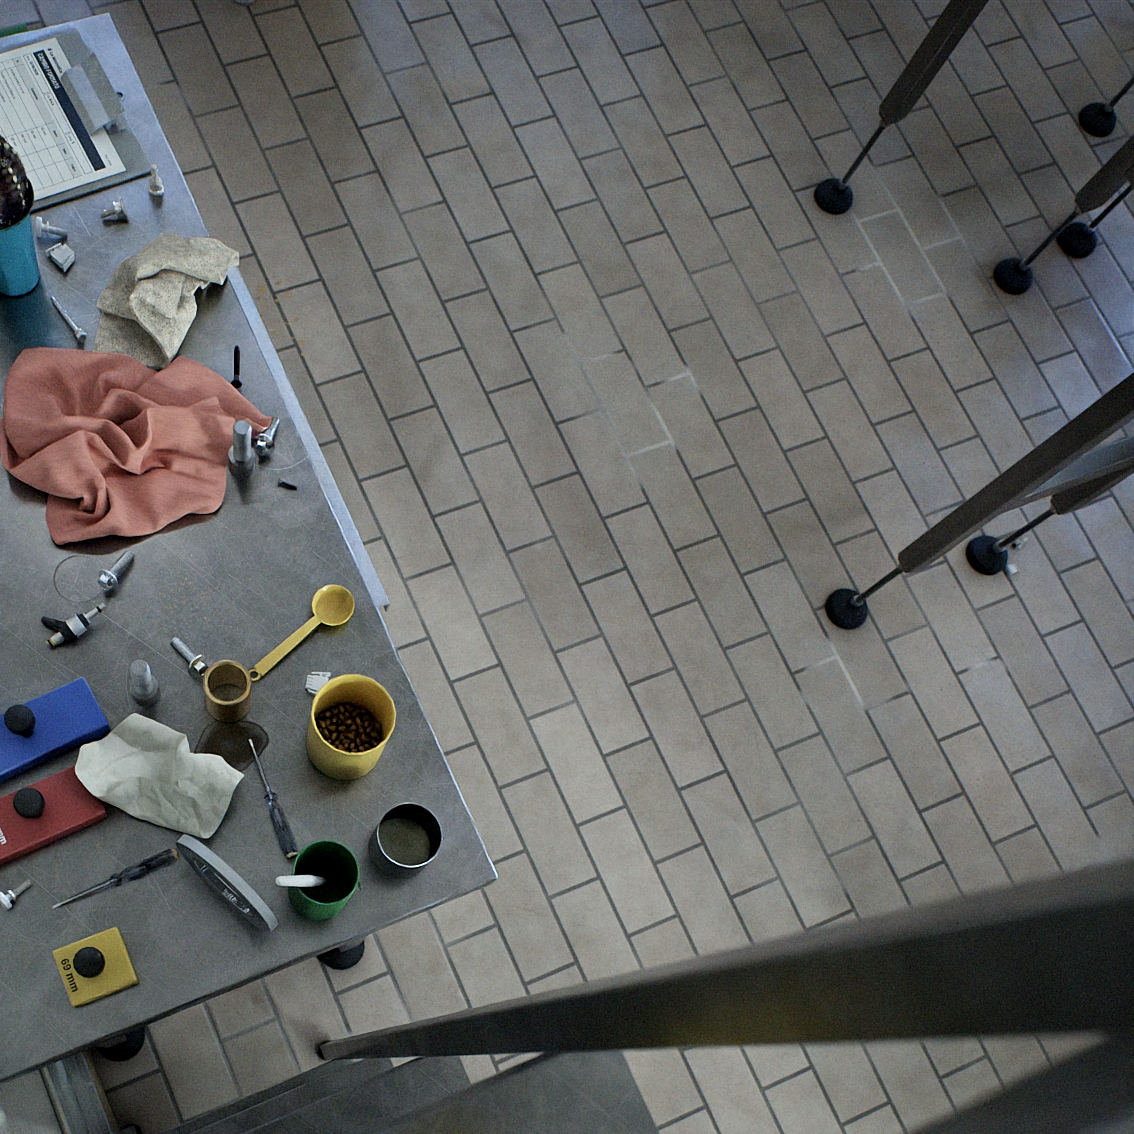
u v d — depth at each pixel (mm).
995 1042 1940
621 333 2182
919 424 2208
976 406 2232
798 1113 1876
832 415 2191
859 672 2072
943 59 1973
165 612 998
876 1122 1887
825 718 2044
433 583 2022
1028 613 2138
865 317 2252
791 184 2306
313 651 1004
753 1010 297
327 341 2109
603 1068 480
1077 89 2445
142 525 1007
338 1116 817
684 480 2124
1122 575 2180
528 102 2282
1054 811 2051
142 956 926
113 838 946
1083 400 2263
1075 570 2171
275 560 1020
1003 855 2021
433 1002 1853
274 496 1035
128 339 1051
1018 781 2057
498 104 2273
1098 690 2117
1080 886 182
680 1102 1859
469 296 2165
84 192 1085
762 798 1996
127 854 945
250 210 2156
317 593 1001
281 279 2129
